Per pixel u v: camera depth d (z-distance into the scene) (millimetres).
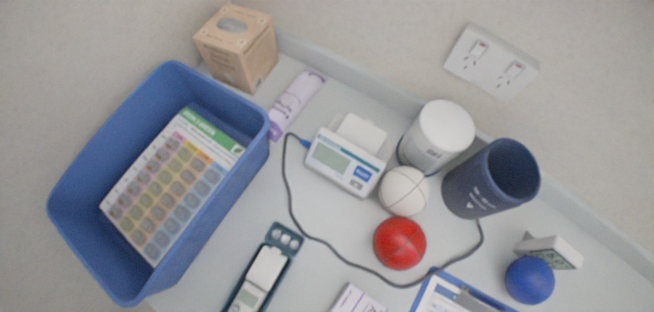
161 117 476
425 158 403
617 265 393
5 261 325
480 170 336
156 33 430
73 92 345
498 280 400
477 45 294
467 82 380
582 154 330
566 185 399
